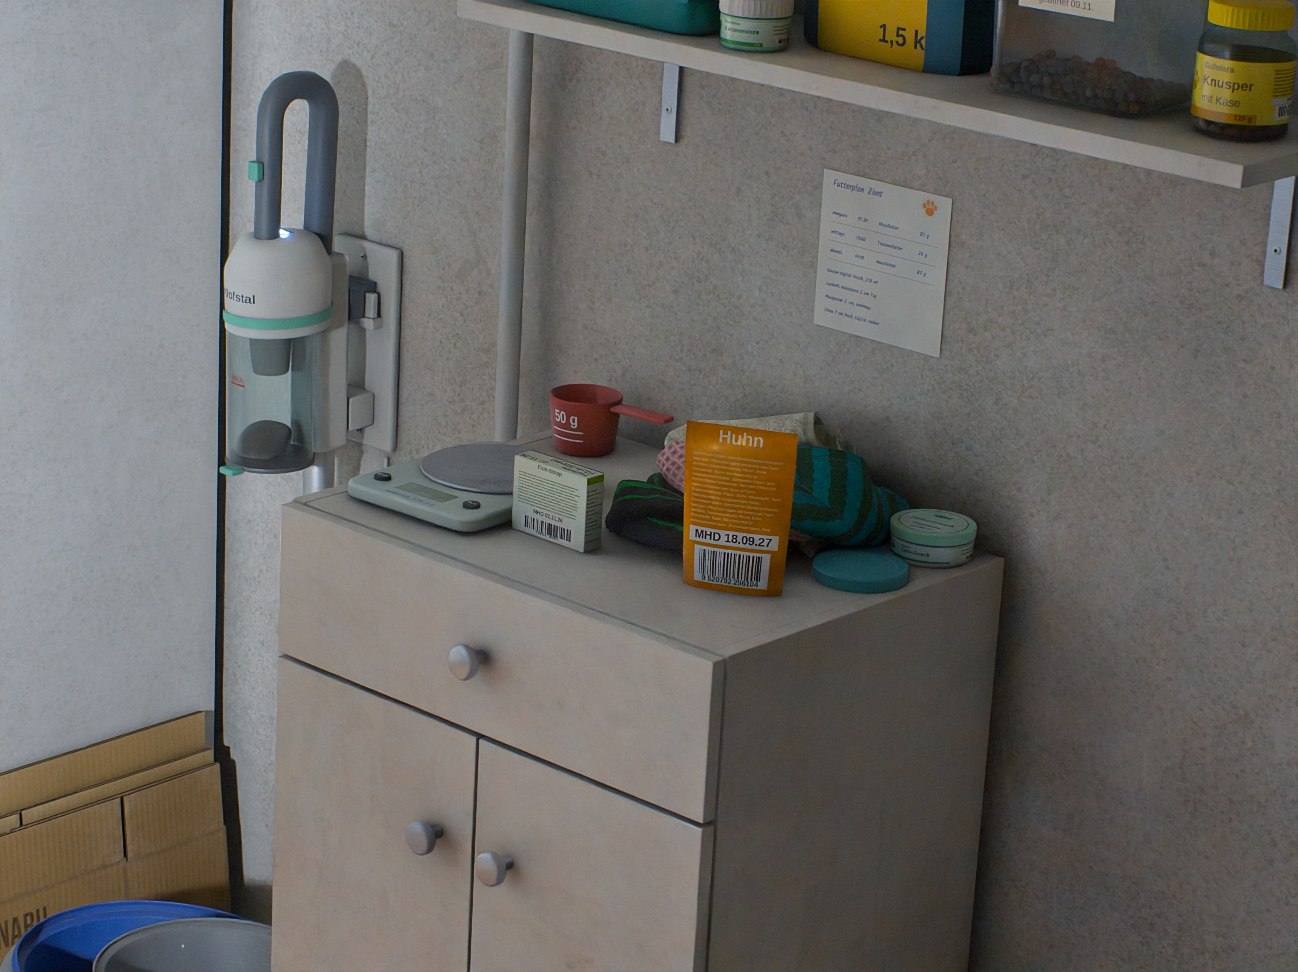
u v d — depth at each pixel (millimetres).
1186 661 2768
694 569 2734
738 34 2719
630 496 2812
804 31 2774
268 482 3513
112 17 3279
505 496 2884
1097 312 2759
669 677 2616
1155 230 2705
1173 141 2470
